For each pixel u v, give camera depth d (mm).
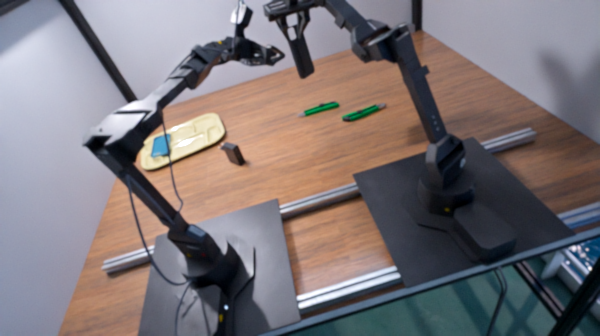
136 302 869
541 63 1011
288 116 1372
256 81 1689
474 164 903
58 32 1251
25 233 850
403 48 657
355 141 1152
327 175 1058
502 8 1100
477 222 711
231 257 792
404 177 927
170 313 780
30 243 855
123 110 603
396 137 1117
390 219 834
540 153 926
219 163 1240
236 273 807
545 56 988
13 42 1011
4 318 733
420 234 783
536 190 841
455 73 1323
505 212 774
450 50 1468
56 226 956
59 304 885
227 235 907
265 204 974
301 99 1451
